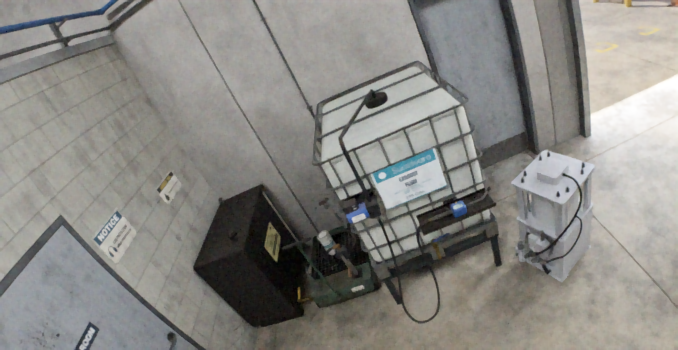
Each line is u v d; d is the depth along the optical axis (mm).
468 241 2425
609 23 5507
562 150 3319
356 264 2993
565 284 2150
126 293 1806
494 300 2344
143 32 2500
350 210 1957
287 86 2898
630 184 2514
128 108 2476
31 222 1338
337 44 2743
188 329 2208
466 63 3041
